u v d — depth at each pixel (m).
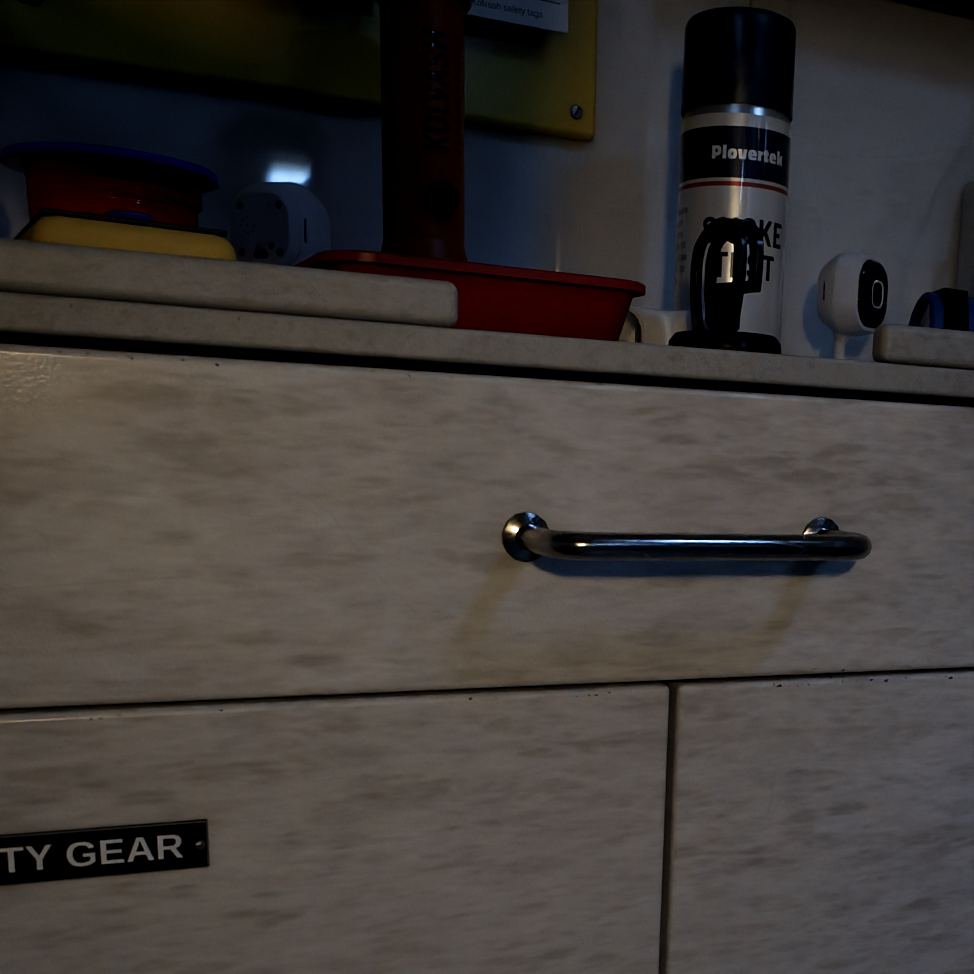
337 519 0.446
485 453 0.463
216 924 0.459
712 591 0.515
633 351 0.478
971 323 0.701
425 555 0.462
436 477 0.457
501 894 0.505
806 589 0.534
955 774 0.591
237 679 0.443
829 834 0.567
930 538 0.555
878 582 0.549
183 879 0.451
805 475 0.522
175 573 0.427
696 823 0.537
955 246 0.938
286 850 0.464
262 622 0.443
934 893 0.601
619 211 0.825
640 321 0.637
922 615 0.562
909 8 0.880
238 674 0.443
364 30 0.727
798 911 0.570
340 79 0.727
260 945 0.468
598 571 0.492
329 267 0.495
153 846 0.442
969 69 0.911
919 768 0.581
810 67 0.859
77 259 0.395
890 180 0.903
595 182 0.814
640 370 0.481
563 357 0.467
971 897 0.612
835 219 0.892
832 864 0.572
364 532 0.451
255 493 0.432
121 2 0.674
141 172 0.572
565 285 0.523
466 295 0.507
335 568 0.449
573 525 0.483
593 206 0.817
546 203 0.804
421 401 0.449
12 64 0.669
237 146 0.723
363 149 0.751
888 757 0.572
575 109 0.786
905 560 0.552
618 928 0.532
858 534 0.498
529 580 0.481
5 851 0.422
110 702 0.428
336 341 0.432
